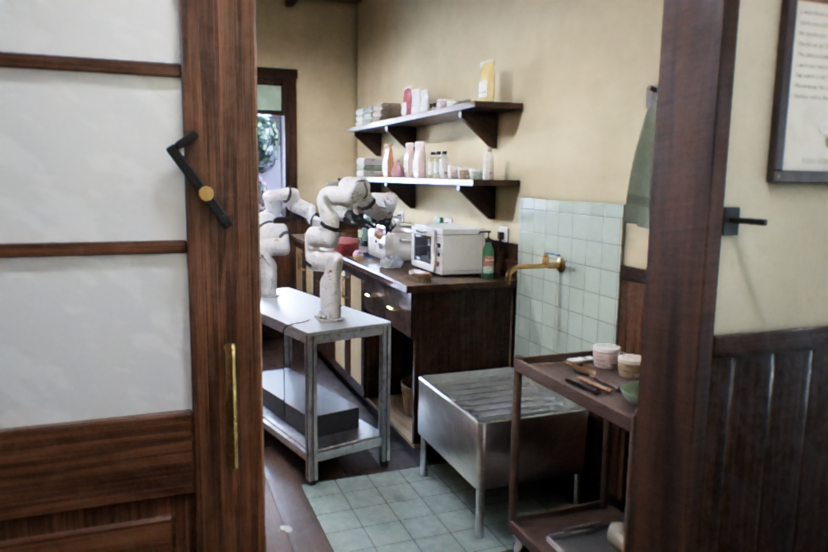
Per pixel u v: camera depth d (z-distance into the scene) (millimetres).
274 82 5297
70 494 929
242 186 954
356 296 3883
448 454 2724
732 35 1281
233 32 921
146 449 957
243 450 1007
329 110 5488
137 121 908
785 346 1443
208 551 1009
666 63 1411
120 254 916
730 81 1294
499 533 2573
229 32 919
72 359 920
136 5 888
